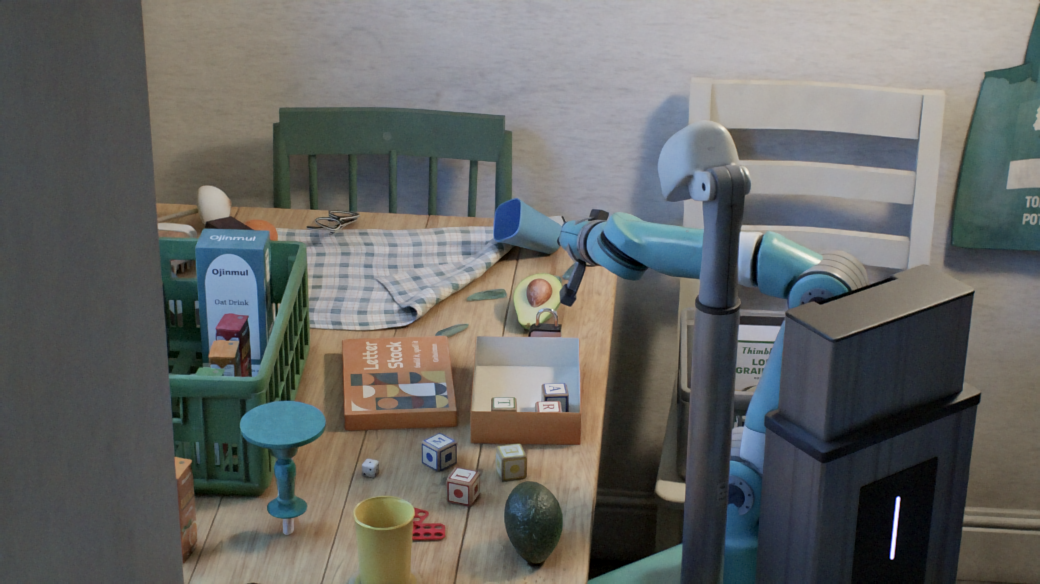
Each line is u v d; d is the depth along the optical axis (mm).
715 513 2536
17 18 839
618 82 3476
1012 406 3680
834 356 2376
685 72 3458
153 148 3600
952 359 2502
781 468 2481
